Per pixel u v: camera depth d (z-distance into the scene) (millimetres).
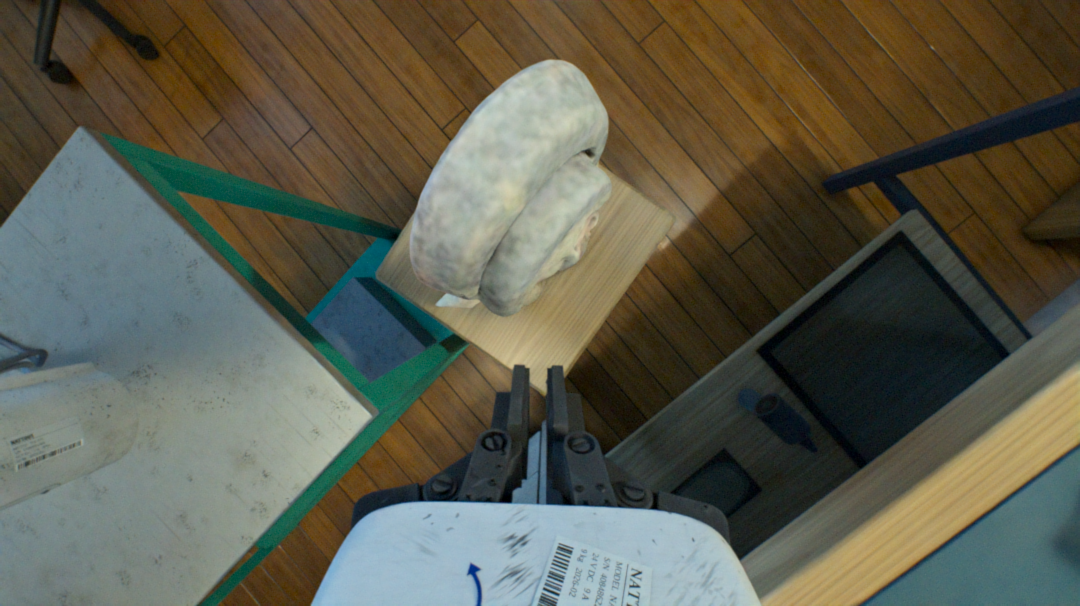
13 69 1250
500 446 132
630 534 95
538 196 181
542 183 172
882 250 910
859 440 935
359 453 1082
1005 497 248
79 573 371
